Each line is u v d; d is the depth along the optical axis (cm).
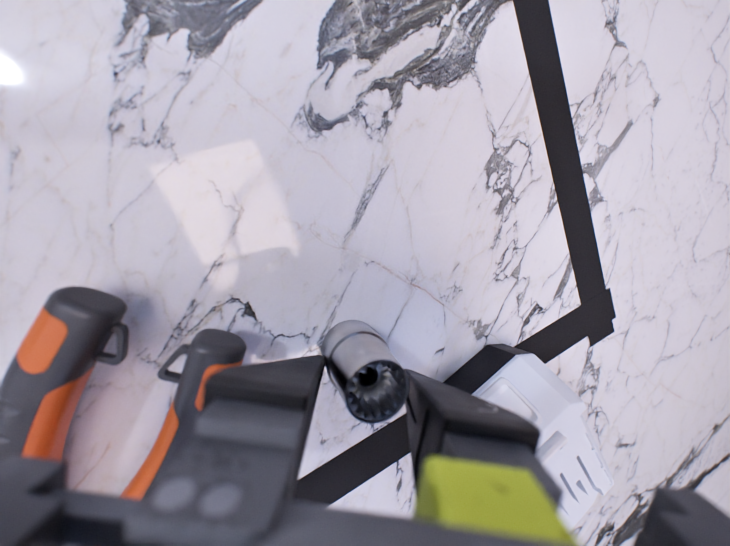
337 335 13.2
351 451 15.6
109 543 5.8
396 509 16.9
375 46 13.6
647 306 21.5
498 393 14.5
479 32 15.0
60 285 11.1
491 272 17.0
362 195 14.2
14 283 10.7
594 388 20.8
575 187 18.1
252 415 6.7
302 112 13.0
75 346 9.1
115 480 12.5
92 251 11.3
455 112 15.1
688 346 23.5
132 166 11.4
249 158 12.5
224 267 12.7
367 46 13.4
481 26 15.0
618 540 23.8
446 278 16.1
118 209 11.4
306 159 13.2
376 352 11.0
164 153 11.6
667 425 23.9
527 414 13.9
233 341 11.1
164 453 10.5
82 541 5.8
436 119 14.9
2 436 9.1
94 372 11.8
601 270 19.6
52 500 5.5
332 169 13.6
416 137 14.7
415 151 14.7
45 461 6.3
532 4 15.7
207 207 12.3
